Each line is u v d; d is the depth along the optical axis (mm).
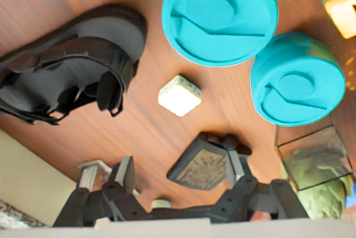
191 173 503
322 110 325
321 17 307
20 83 361
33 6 308
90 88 345
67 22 324
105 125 453
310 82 296
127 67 283
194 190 591
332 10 271
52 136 479
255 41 264
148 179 565
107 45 271
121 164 210
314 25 315
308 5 298
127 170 202
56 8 311
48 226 513
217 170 493
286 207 154
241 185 177
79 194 175
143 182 575
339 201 408
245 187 175
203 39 267
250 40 264
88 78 349
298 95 310
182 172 505
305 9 302
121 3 307
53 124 336
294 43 293
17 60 303
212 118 434
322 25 314
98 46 265
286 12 306
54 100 381
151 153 502
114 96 308
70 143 491
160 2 305
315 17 308
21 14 315
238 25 256
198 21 252
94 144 490
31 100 383
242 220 163
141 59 360
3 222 474
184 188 586
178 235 54
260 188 181
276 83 302
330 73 290
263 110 332
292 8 302
